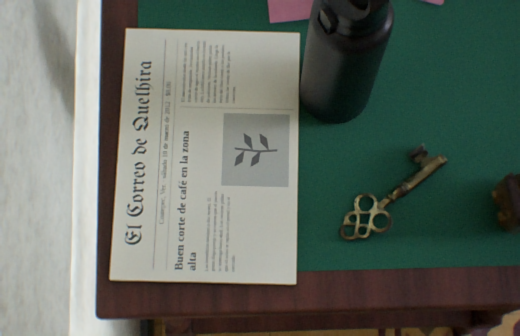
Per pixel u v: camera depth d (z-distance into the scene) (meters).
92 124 1.184
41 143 0.886
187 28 1.125
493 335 1.748
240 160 1.076
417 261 1.054
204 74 1.102
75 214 1.051
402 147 1.089
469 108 1.102
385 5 0.842
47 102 0.918
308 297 1.043
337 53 0.897
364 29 0.864
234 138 1.082
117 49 1.118
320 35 0.893
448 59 1.118
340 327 1.551
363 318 1.555
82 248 1.090
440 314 1.558
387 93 1.106
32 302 0.833
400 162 1.084
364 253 1.056
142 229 1.053
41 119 0.889
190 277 1.038
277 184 1.068
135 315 1.037
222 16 1.129
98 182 1.076
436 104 1.103
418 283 1.048
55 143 0.951
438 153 1.087
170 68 1.103
